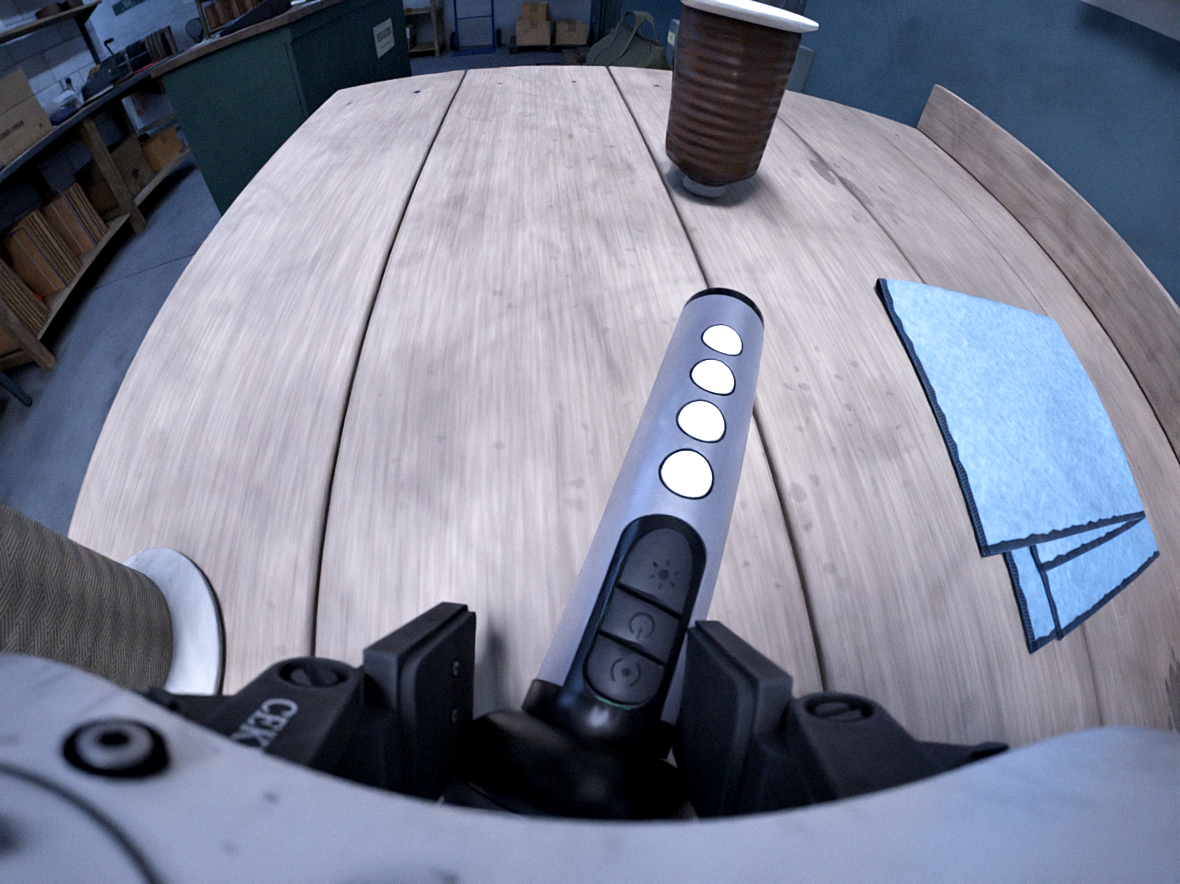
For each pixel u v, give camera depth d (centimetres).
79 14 87.5
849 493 14.3
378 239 20.1
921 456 15.3
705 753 6.1
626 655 7.7
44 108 92.6
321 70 111.7
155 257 154.8
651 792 6.0
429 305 17.6
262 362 15.8
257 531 12.2
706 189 23.0
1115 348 23.1
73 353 121.0
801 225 23.1
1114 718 8.9
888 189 28.4
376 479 13.6
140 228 167.4
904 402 16.7
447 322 17.2
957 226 27.3
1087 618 11.3
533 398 15.5
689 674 7.9
